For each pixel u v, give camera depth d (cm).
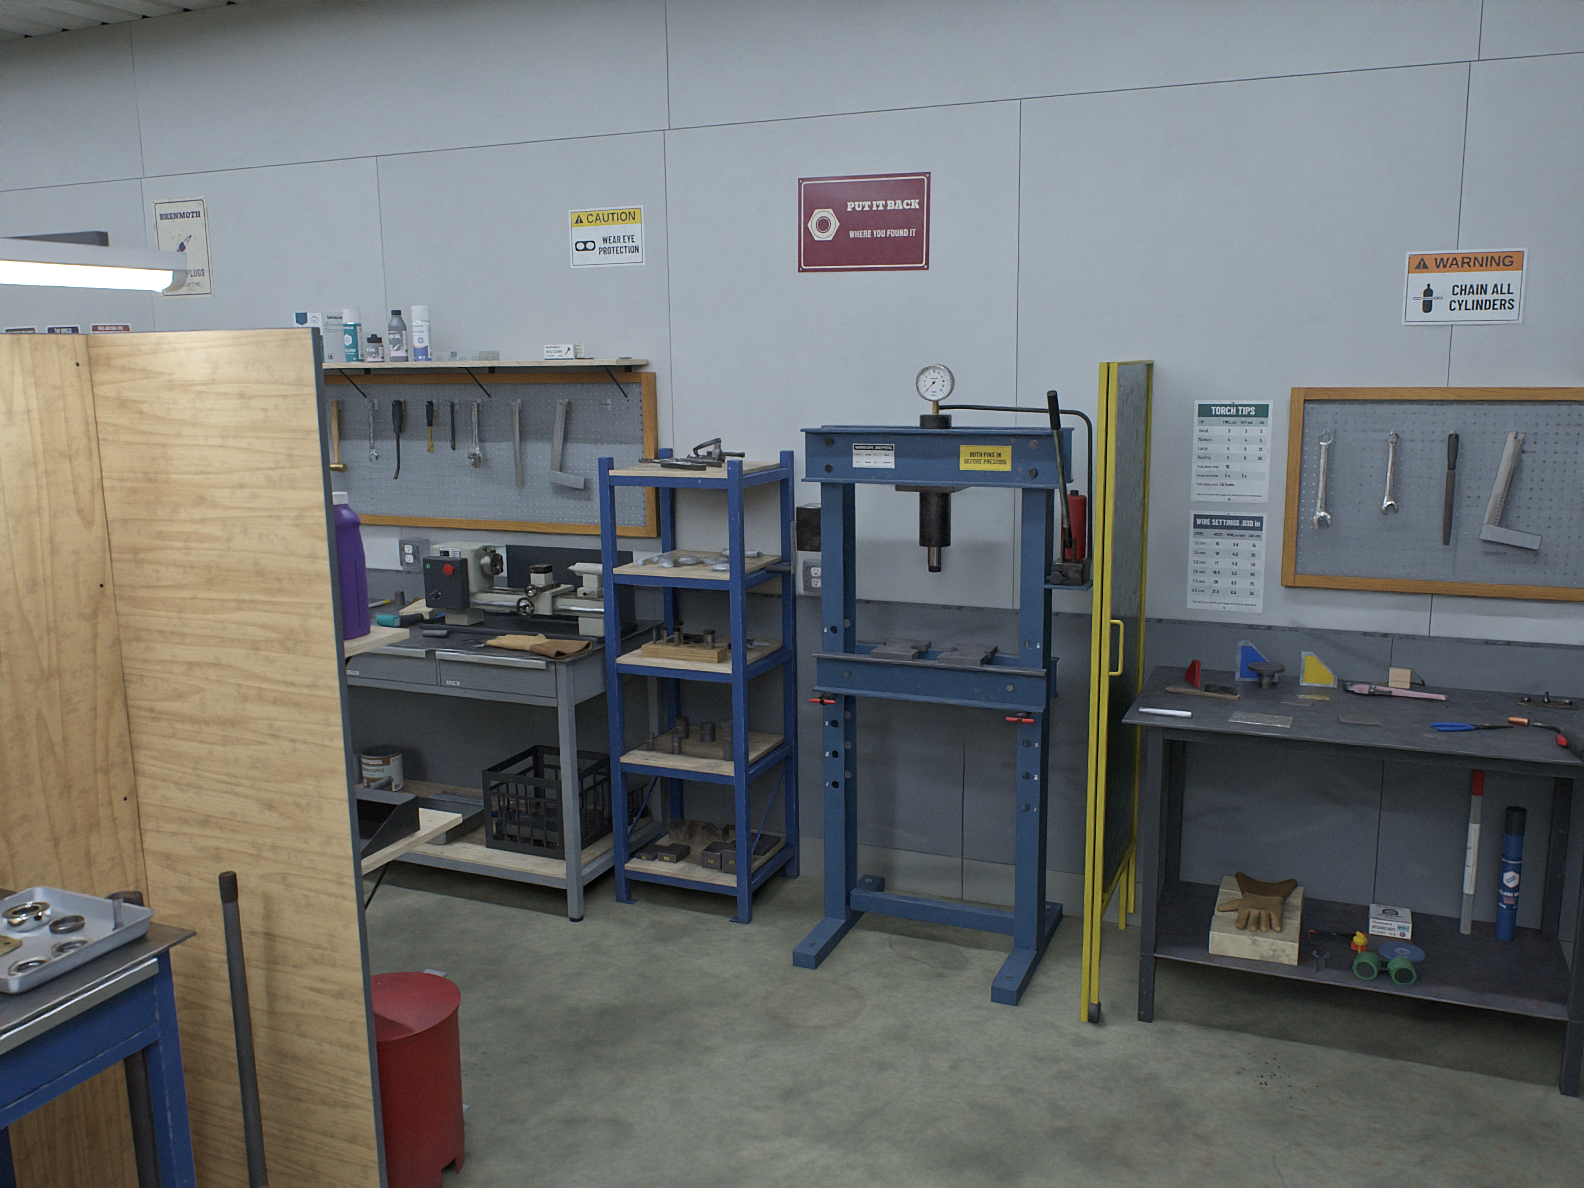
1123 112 380.9
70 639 255.4
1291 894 379.0
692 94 431.9
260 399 240.9
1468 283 353.9
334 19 481.4
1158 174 380.1
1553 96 339.1
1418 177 354.4
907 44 401.7
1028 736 383.2
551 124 454.0
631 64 438.5
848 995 378.6
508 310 473.7
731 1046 351.4
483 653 422.1
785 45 416.8
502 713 505.9
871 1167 298.1
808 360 432.1
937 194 406.1
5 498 241.2
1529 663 364.2
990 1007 370.5
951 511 421.9
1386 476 368.2
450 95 467.8
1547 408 349.9
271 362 238.3
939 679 389.5
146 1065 241.3
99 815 263.8
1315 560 379.4
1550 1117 312.9
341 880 253.7
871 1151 304.1
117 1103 271.4
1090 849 352.5
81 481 255.7
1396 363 364.3
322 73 487.6
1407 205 356.6
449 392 487.0
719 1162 300.7
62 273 217.3
